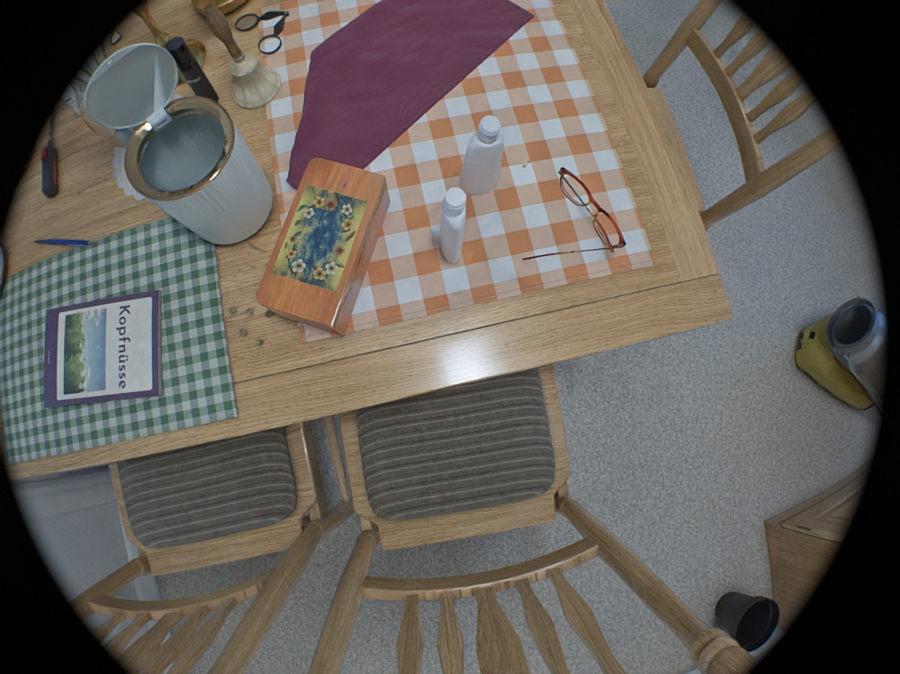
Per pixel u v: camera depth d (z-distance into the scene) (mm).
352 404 512
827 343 1160
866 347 973
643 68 1472
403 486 756
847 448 1250
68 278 530
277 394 513
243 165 443
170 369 513
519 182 561
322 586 1171
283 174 559
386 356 522
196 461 757
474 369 521
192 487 748
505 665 418
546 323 532
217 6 580
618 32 611
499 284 538
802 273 1349
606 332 531
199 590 1159
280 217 549
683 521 1212
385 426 772
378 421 774
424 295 534
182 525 737
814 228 1381
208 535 742
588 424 1257
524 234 549
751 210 1383
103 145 568
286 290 463
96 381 500
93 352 506
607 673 365
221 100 580
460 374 520
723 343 1303
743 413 1267
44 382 498
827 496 1142
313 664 408
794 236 1372
